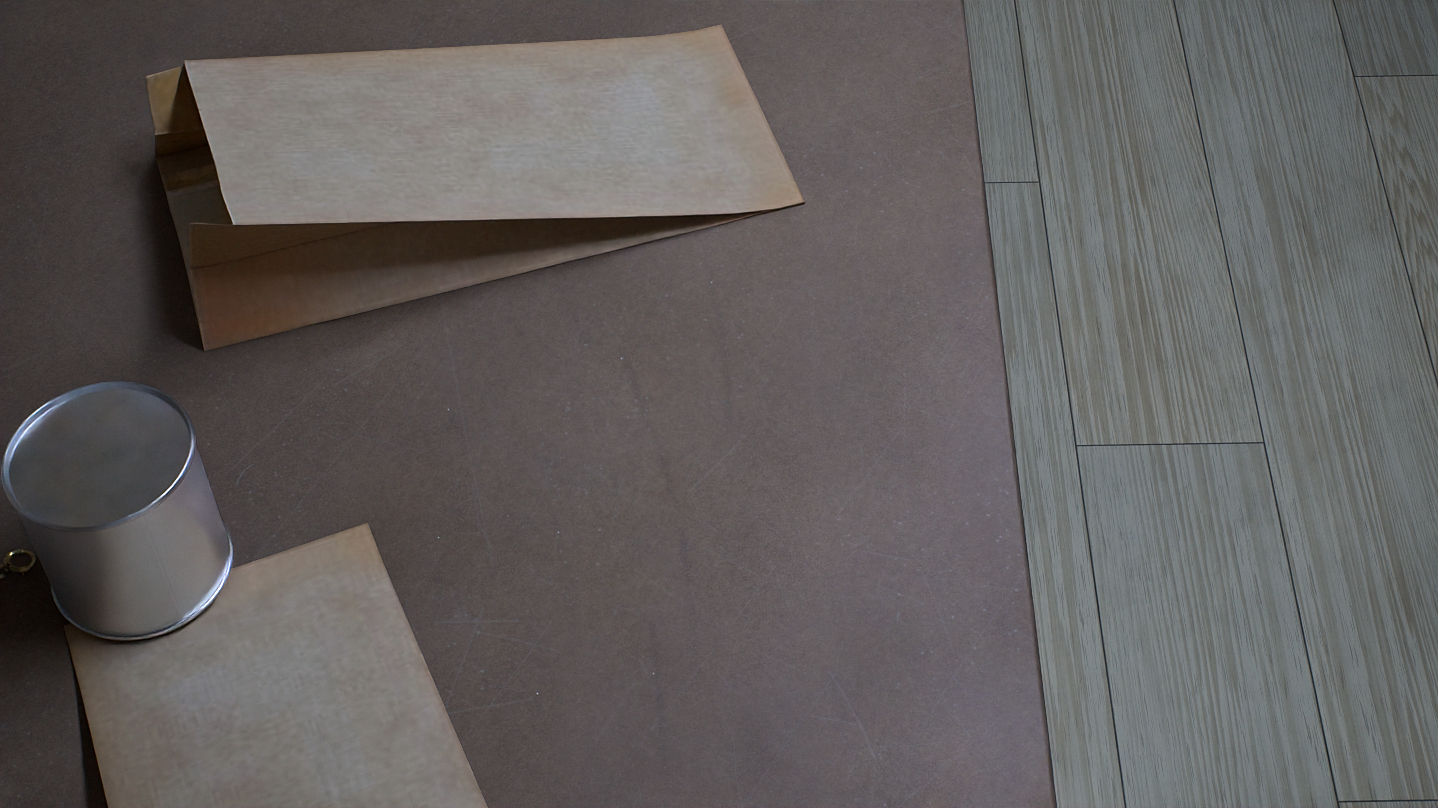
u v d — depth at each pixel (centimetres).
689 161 104.0
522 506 92.7
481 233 100.7
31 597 90.2
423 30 111.1
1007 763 84.8
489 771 84.9
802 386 96.5
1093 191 227.8
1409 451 206.5
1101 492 204.0
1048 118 234.6
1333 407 209.8
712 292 100.0
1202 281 220.0
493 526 92.1
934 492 92.8
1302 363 213.2
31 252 102.1
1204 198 227.0
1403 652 192.9
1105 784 185.2
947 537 91.4
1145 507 202.9
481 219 97.3
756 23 111.1
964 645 88.1
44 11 112.4
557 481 93.5
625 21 111.3
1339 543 200.1
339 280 98.8
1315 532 200.9
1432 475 204.7
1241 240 223.3
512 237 101.0
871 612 89.2
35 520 83.0
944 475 93.4
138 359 98.0
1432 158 230.1
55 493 84.1
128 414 86.7
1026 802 83.8
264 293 97.8
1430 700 189.8
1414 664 192.1
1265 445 207.1
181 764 83.3
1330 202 226.4
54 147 106.3
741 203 102.8
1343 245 222.7
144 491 84.0
